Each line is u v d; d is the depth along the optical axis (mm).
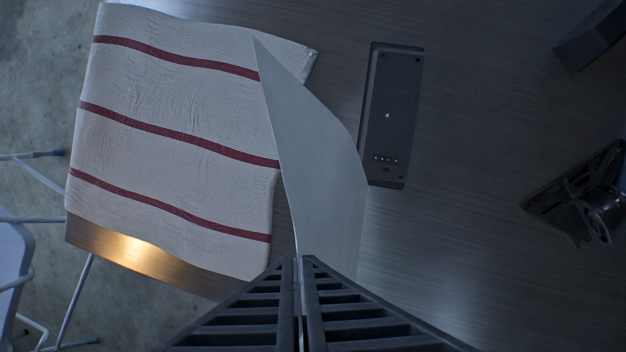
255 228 519
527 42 440
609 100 427
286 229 513
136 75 531
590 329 453
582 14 424
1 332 1092
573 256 451
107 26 529
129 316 1575
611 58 422
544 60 438
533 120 447
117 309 1583
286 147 185
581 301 453
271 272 124
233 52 503
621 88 423
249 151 512
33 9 1536
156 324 1553
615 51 420
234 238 526
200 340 83
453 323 486
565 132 441
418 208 481
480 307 478
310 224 178
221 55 507
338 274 119
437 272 484
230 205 523
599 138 434
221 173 521
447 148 469
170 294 1526
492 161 461
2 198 1656
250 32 497
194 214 534
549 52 436
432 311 489
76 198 565
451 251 479
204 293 544
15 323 1721
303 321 94
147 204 546
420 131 473
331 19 479
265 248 519
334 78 485
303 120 229
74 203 566
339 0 475
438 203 477
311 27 485
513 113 451
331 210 215
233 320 93
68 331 1652
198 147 524
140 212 549
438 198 476
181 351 75
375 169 462
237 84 507
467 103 460
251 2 495
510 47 445
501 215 464
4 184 1645
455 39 455
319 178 212
